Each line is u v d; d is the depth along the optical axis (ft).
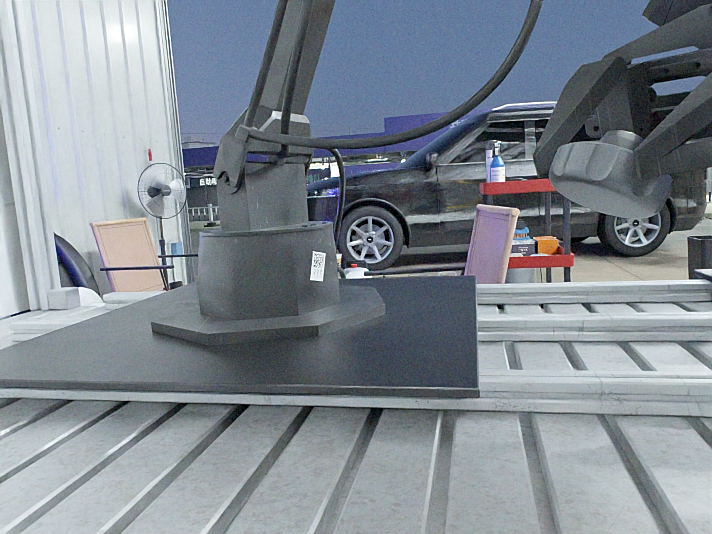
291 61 1.263
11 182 2.426
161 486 0.897
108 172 13.042
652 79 0.886
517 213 6.025
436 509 0.824
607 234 19.466
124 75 13.758
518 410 1.054
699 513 0.713
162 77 15.397
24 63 2.351
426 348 1.222
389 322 1.481
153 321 1.537
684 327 1.437
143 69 14.522
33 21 10.918
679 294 1.874
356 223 19.351
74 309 2.425
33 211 2.377
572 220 19.448
